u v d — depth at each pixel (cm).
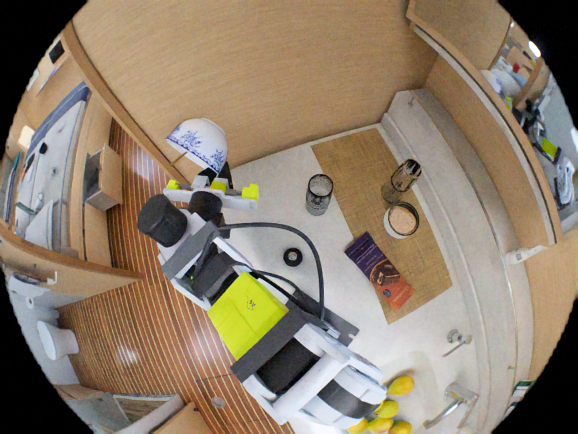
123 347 123.0
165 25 22.2
